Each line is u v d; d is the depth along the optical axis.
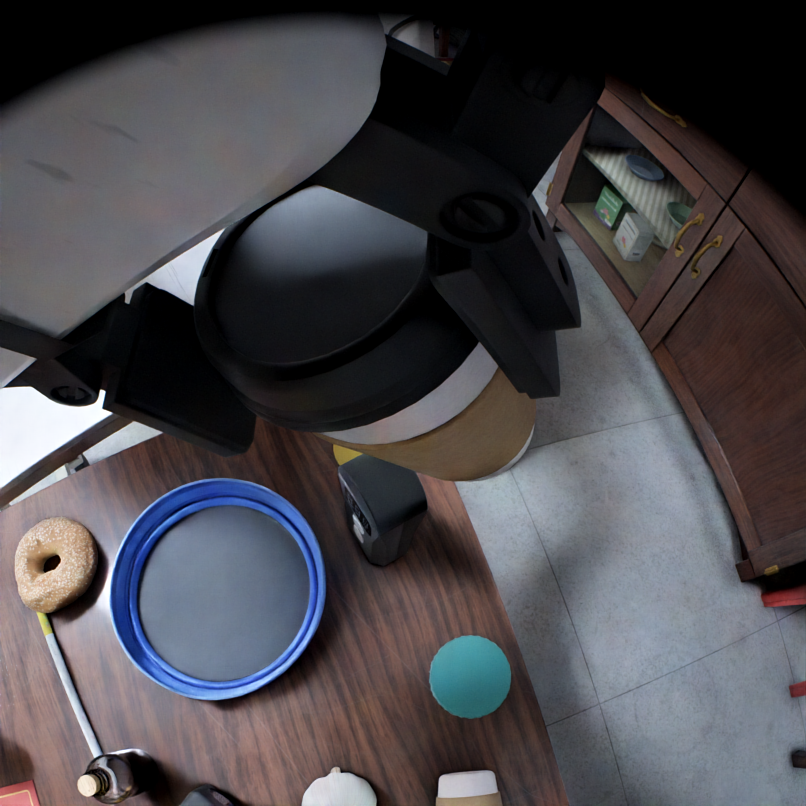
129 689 0.482
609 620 1.201
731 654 1.177
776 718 1.157
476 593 0.472
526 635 1.209
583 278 1.266
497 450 0.146
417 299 0.082
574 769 1.182
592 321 1.255
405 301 0.083
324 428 0.105
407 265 0.084
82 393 0.103
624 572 1.206
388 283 0.086
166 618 0.480
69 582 0.461
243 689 0.457
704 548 1.198
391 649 0.472
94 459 1.293
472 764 0.462
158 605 0.482
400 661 0.471
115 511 0.494
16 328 0.052
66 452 0.668
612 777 1.176
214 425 0.122
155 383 0.107
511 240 0.053
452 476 0.161
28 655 0.489
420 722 0.467
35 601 0.461
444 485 0.480
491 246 0.055
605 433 1.231
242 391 0.106
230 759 0.473
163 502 0.464
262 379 0.096
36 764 0.482
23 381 0.094
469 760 0.462
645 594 1.200
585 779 1.179
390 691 0.470
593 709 1.189
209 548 0.481
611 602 1.203
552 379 0.086
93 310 0.054
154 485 0.494
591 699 1.191
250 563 0.478
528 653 1.206
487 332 0.072
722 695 1.171
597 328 1.252
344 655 0.474
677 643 1.187
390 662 0.472
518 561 1.221
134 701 0.481
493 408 0.119
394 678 0.470
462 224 0.052
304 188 0.092
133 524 0.457
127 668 0.483
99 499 0.496
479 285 0.061
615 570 1.207
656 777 1.169
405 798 0.463
